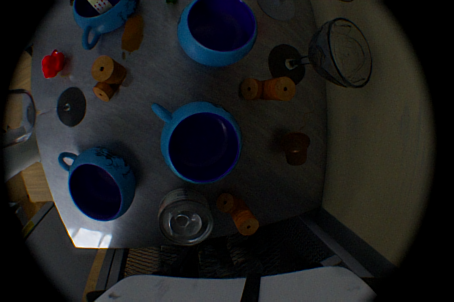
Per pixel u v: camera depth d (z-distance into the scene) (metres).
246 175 0.332
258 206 0.351
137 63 0.258
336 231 0.413
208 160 0.306
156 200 0.309
